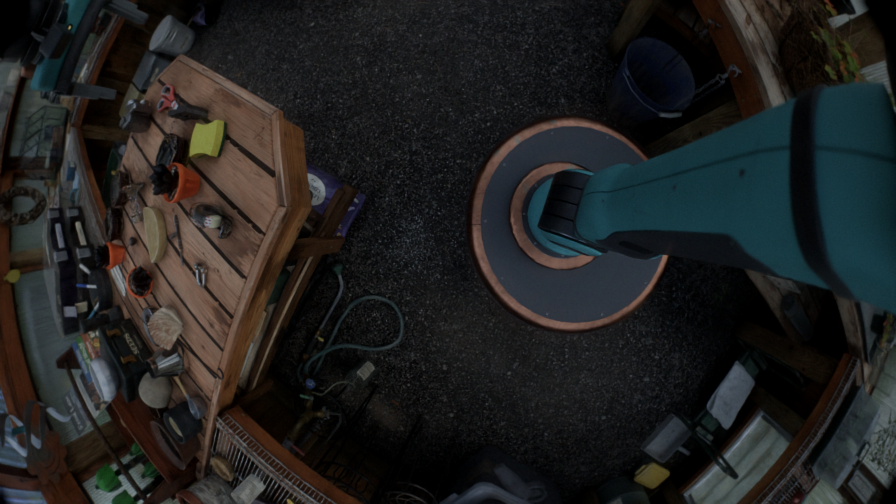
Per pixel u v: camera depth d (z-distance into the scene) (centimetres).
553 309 74.9
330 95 121.9
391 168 121.3
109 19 54.9
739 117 43.0
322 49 119.9
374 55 116.5
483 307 122.8
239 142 44.4
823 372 40.6
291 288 71.6
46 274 47.5
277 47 123.6
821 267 5.3
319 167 127.5
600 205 30.8
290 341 142.0
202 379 54.5
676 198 16.0
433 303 126.7
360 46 116.4
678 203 15.9
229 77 131.0
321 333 137.7
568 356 119.8
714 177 11.8
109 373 42.9
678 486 106.9
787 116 6.0
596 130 67.0
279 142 43.1
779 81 26.8
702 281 105.1
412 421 136.3
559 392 122.5
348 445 137.4
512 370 124.7
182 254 50.5
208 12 122.6
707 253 16.3
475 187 75.0
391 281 128.3
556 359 120.9
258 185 44.6
